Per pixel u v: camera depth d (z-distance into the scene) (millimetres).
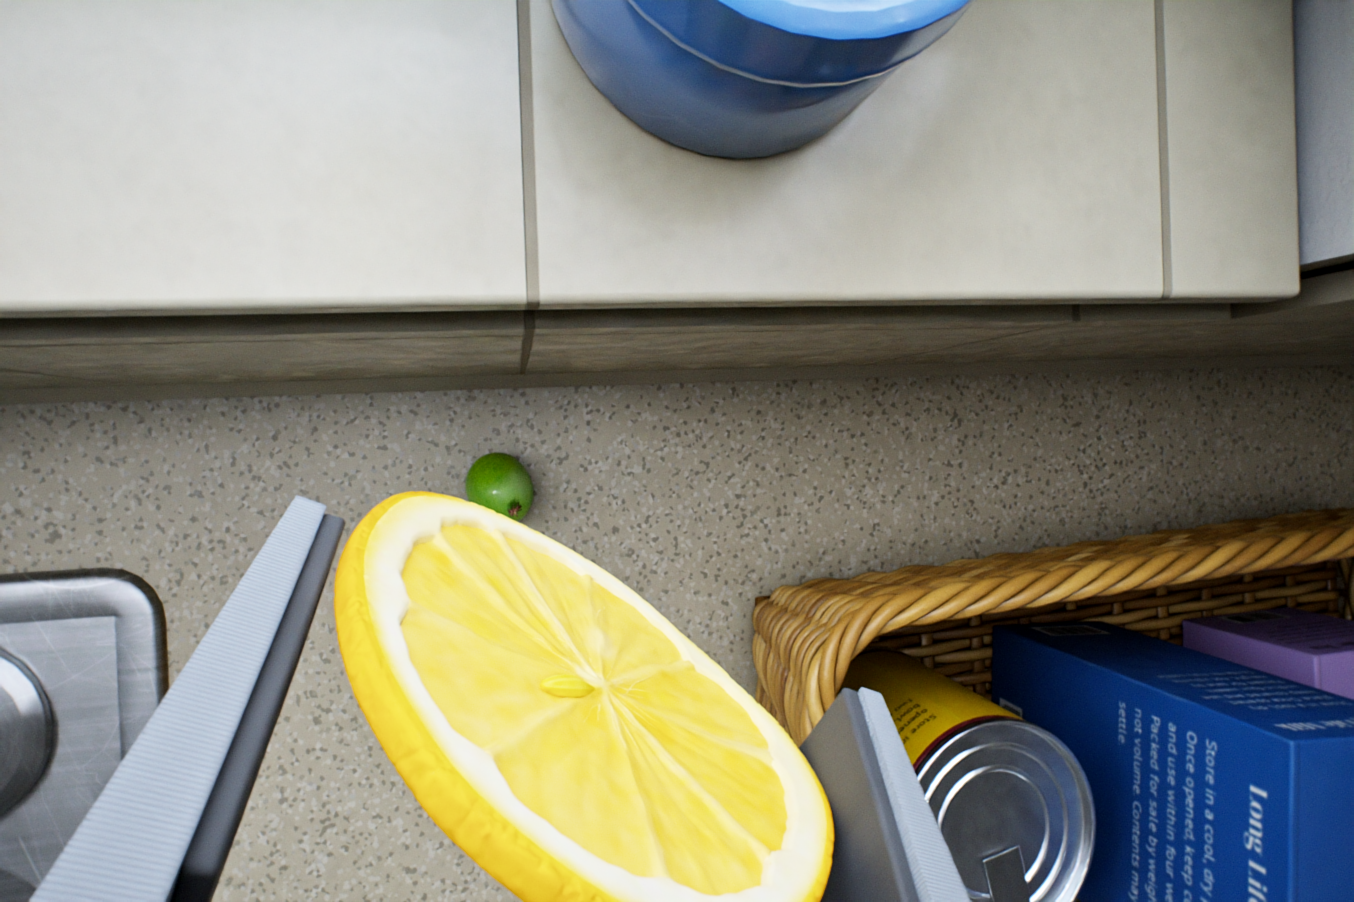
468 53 178
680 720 88
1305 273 238
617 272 185
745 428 399
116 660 345
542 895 58
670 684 94
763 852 76
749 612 400
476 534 93
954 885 77
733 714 97
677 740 85
